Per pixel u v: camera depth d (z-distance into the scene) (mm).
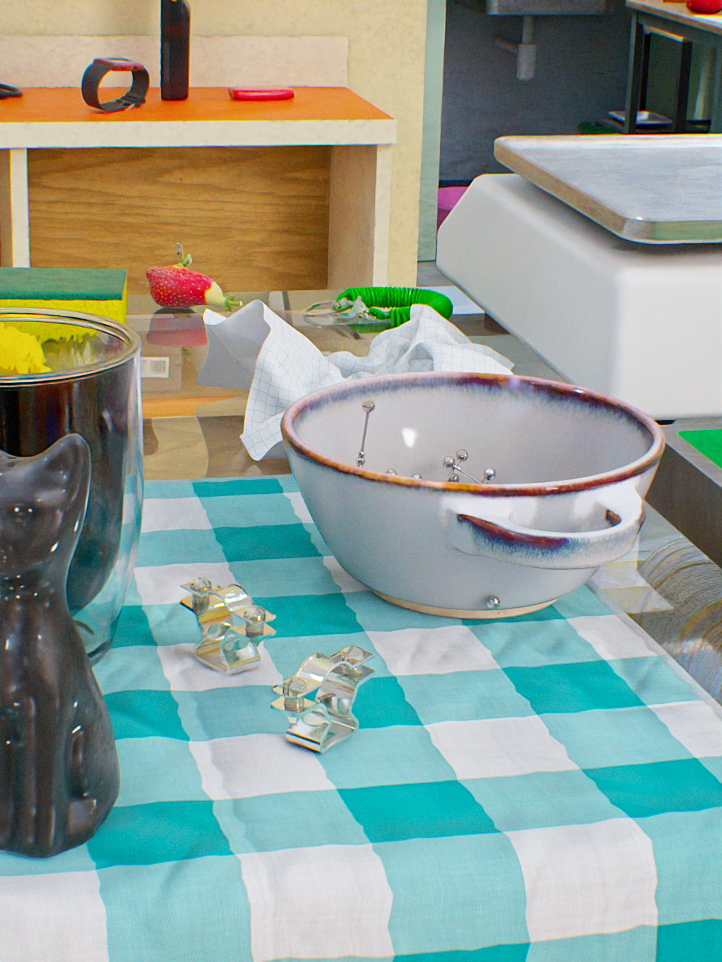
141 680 647
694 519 781
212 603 666
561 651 682
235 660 653
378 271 2239
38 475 518
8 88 2269
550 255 955
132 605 708
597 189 961
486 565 675
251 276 2452
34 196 2359
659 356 885
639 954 553
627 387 887
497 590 685
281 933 528
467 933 537
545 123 6098
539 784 589
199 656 664
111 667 657
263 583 732
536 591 691
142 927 517
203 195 2405
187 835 552
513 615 709
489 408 783
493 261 1046
